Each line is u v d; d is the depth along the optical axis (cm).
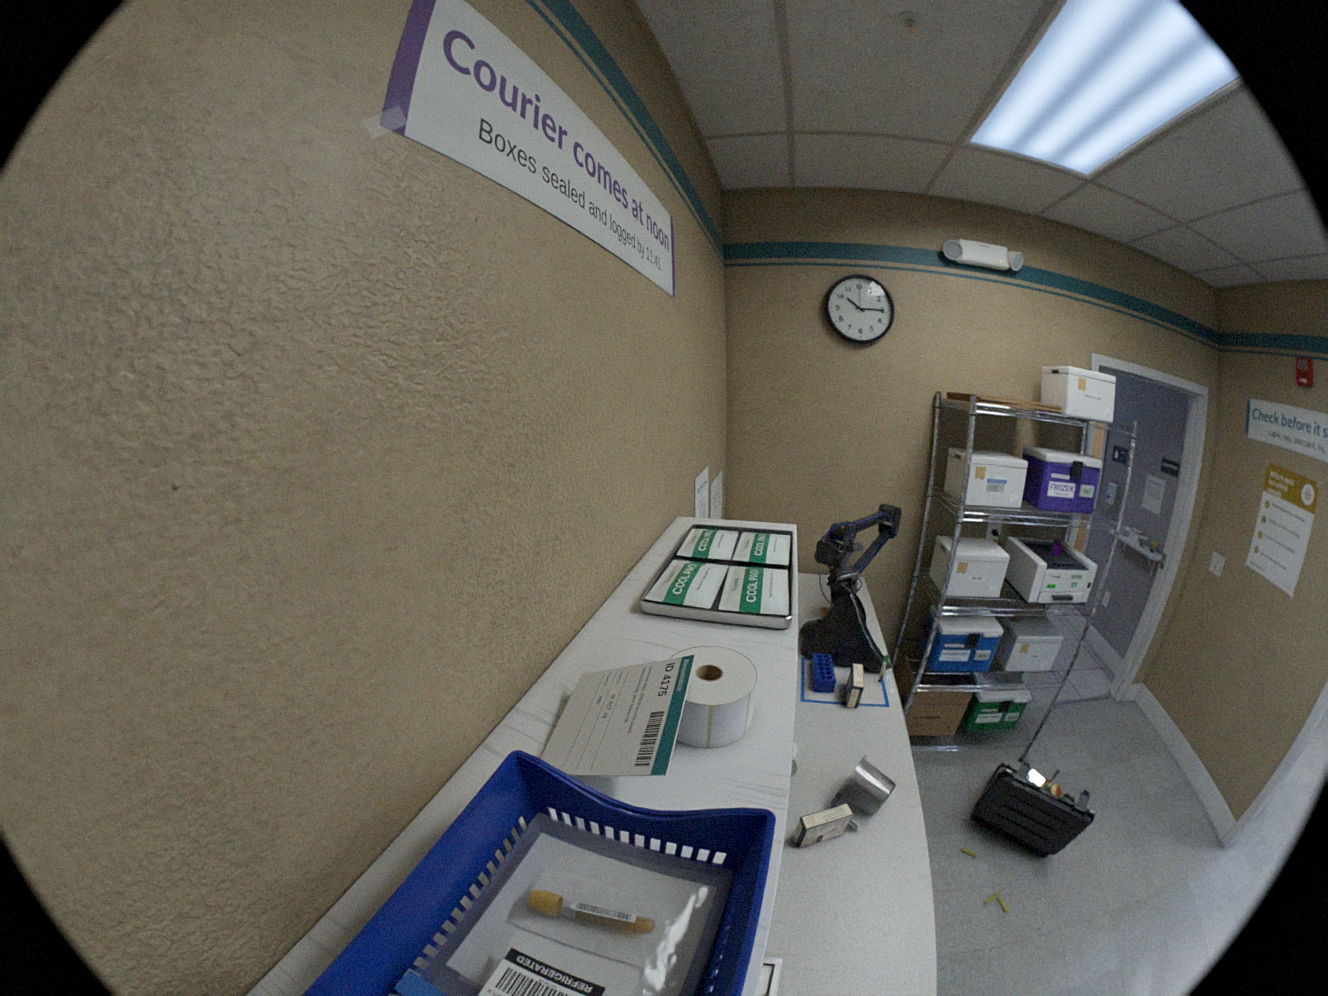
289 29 8.1
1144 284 96.2
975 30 34.2
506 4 24.0
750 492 197.5
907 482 172.5
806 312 166.8
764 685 46.4
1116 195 65.7
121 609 9.2
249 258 14.3
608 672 44.4
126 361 8.9
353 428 24.2
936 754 167.5
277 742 17.4
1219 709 62.9
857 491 181.3
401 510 29.0
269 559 18.5
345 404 23.3
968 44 40.0
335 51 12.3
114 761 6.5
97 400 7.6
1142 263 92.8
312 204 17.0
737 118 100.1
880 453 173.4
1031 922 62.1
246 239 13.7
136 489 10.4
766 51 64.9
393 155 21.4
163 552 11.9
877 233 145.8
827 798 78.1
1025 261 123.9
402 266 25.6
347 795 21.7
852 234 149.6
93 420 7.6
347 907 17.0
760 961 16.5
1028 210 111.5
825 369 171.4
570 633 57.2
